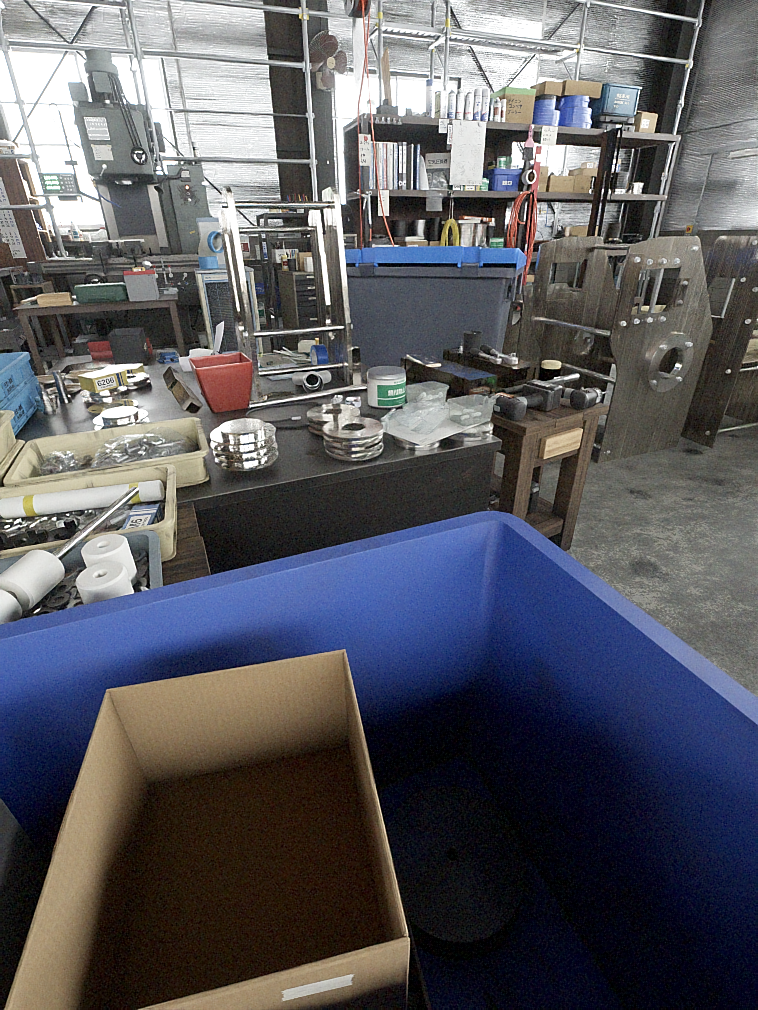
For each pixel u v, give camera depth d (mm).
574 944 667
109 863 428
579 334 3817
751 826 422
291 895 461
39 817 616
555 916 695
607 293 2998
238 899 458
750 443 2976
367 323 3145
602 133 4223
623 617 524
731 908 451
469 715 873
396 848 726
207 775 567
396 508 1396
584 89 4092
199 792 549
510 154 4536
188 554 932
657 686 495
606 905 615
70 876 361
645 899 551
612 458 2773
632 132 4311
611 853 593
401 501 1392
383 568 665
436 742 875
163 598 564
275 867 482
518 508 1697
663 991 544
